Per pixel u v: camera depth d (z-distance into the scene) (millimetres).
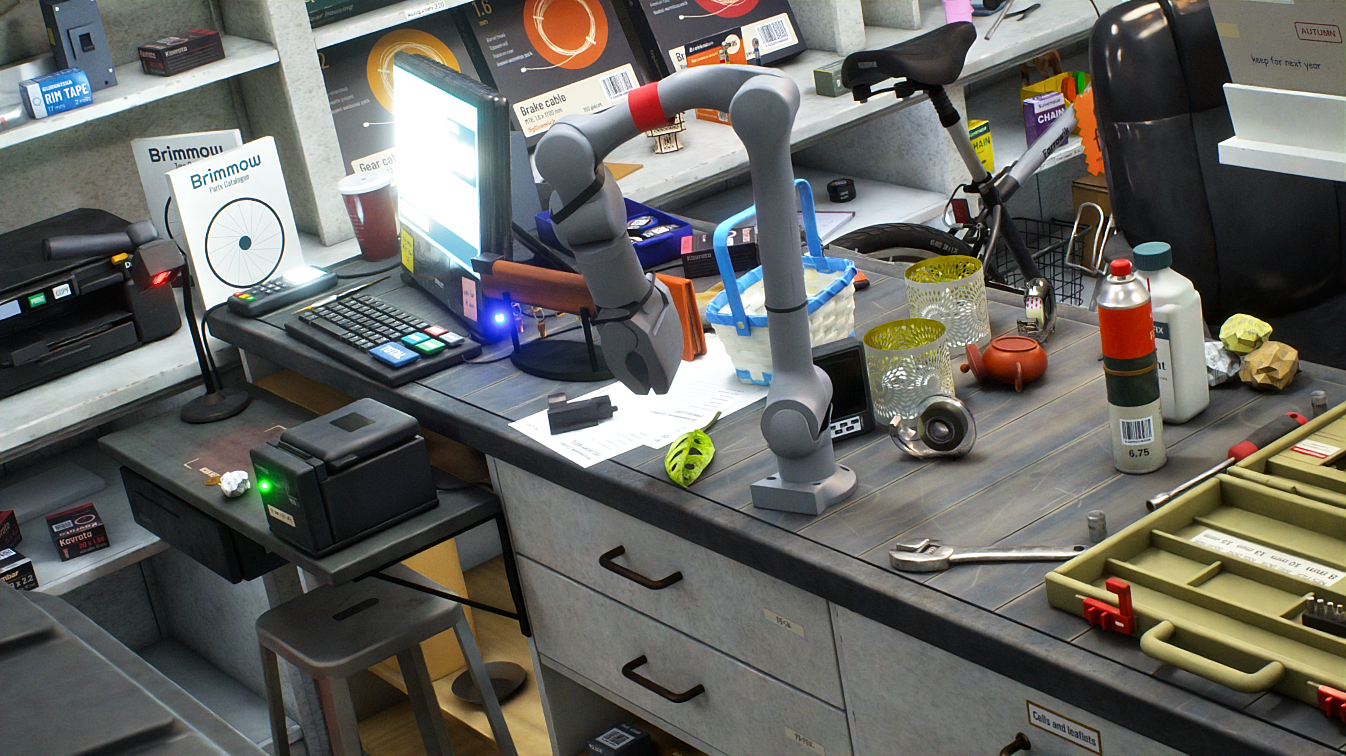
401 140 3339
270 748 3726
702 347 2888
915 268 2791
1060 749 2072
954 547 2229
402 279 3423
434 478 2975
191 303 3308
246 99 4025
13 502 3744
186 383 3470
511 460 2766
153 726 1553
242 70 3745
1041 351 2612
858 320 2918
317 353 3179
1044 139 4021
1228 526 2162
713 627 2552
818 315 2697
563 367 2907
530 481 2801
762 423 2366
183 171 3542
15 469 3927
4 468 3919
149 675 1763
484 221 3017
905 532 2305
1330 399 2427
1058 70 4926
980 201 5273
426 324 3135
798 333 2351
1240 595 2044
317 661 2878
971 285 2718
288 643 2942
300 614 3020
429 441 3105
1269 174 3591
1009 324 2808
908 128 4508
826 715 2417
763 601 2438
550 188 3653
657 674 2710
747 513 2417
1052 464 2397
